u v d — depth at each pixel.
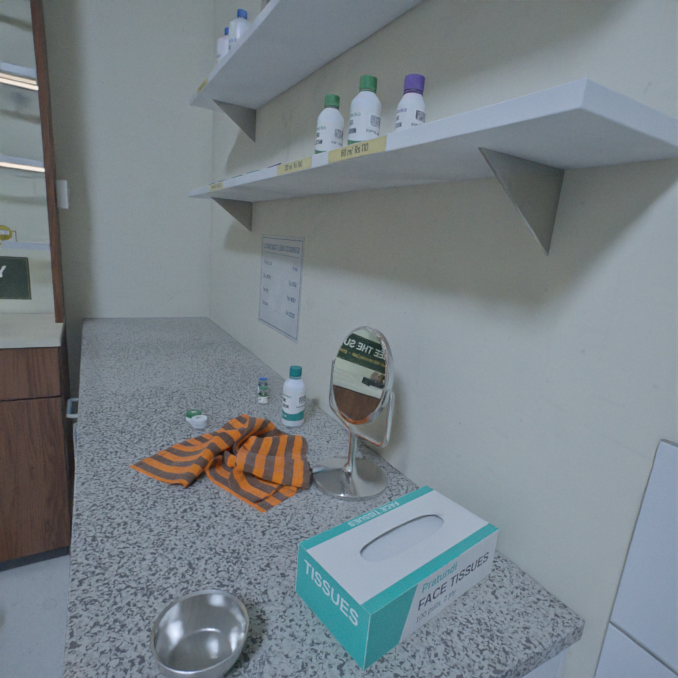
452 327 0.619
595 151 0.372
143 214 1.678
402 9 0.663
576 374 0.461
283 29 0.761
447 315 0.627
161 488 0.623
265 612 0.433
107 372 1.081
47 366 1.284
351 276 0.852
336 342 0.915
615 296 0.423
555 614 0.463
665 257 0.385
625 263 0.414
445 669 0.391
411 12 0.665
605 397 0.436
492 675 0.389
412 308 0.695
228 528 0.551
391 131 0.721
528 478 0.519
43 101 1.298
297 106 1.032
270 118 1.183
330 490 0.642
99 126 1.541
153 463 0.684
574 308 0.460
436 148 0.416
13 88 1.393
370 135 0.616
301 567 0.449
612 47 0.417
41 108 1.300
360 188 0.770
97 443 0.731
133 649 0.383
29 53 1.392
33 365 1.266
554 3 0.466
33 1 1.237
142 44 1.544
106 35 1.489
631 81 0.404
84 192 1.567
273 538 0.541
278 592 0.459
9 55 1.371
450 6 0.595
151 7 1.532
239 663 0.379
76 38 1.453
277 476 0.641
